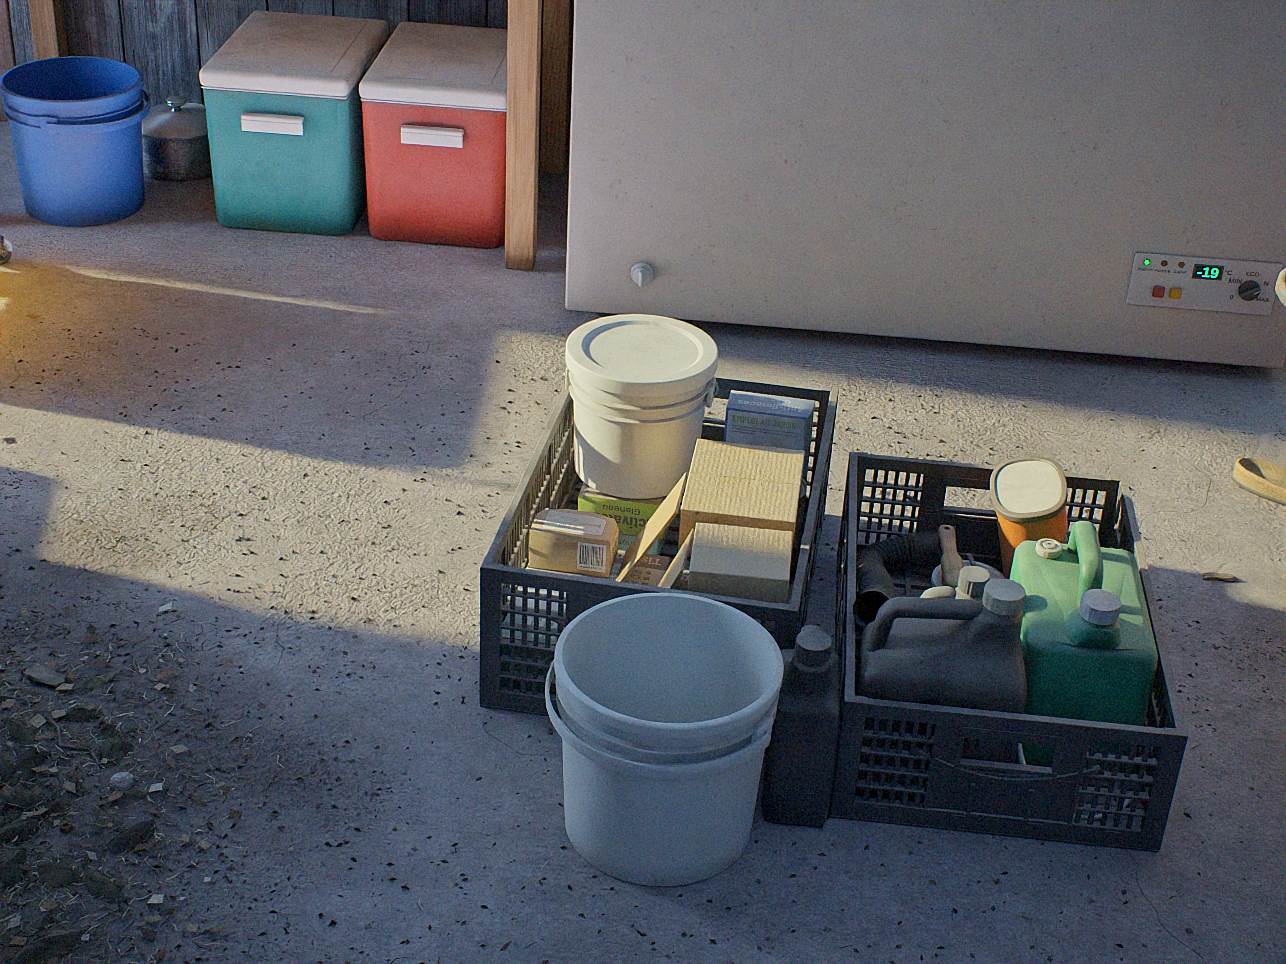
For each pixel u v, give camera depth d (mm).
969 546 2784
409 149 3630
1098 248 3284
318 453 3009
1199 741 2478
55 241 3660
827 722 2203
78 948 2060
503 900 2159
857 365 3371
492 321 3451
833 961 2101
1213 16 3064
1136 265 3290
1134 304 3328
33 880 2143
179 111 3957
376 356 3308
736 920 2149
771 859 2240
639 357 2645
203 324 3383
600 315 3489
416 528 2832
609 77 3204
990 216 3272
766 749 2247
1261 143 3164
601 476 2685
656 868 2172
